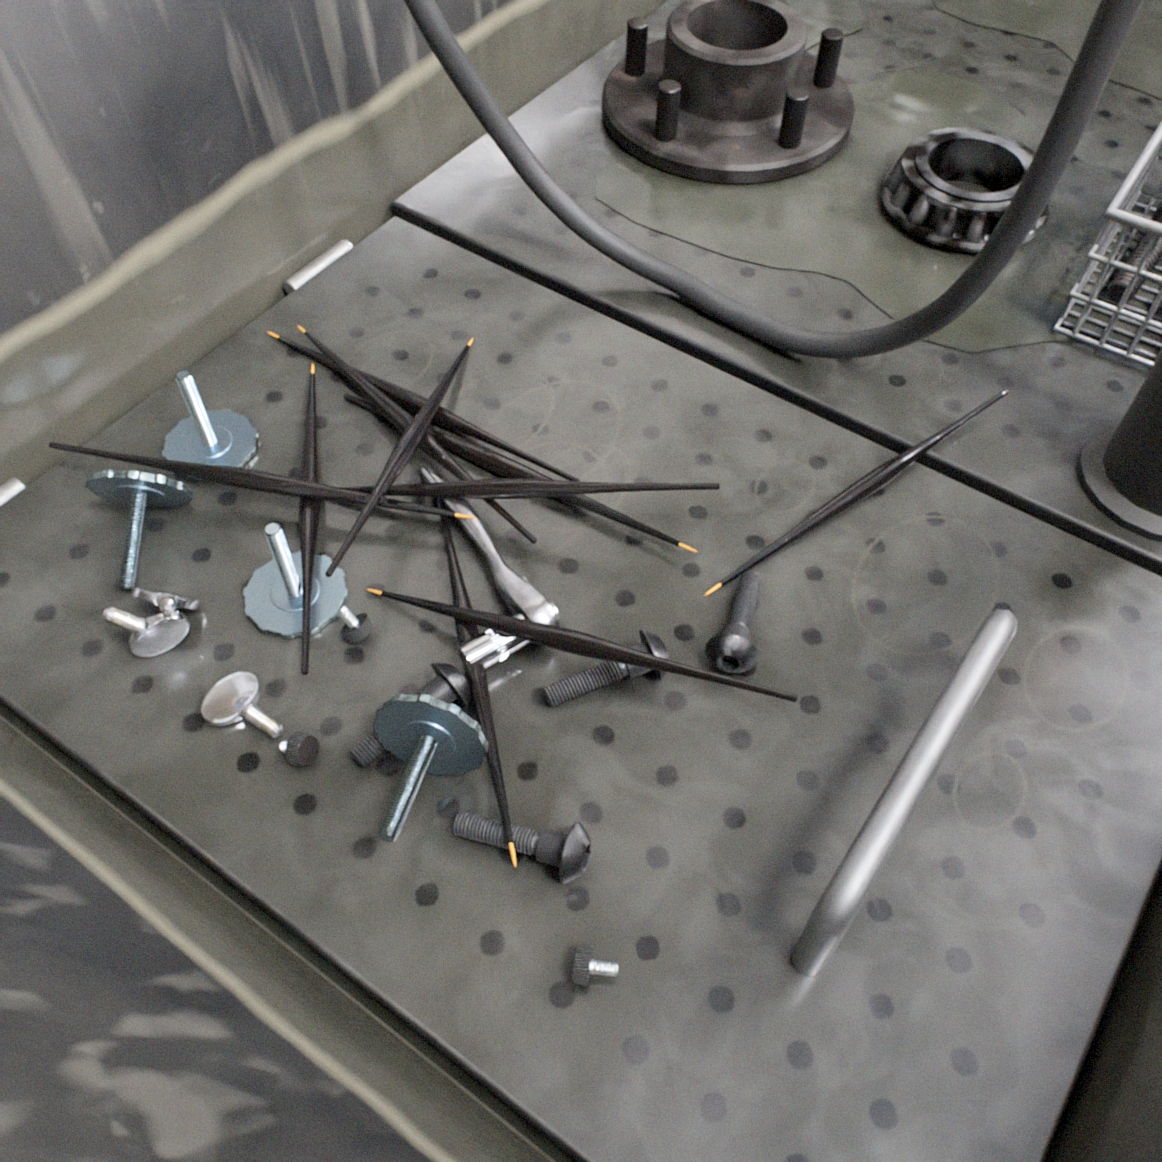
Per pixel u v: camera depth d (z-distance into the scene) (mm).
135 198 429
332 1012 294
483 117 460
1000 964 322
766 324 474
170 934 274
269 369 470
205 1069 217
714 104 553
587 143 574
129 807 388
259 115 461
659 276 493
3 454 428
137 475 388
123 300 444
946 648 388
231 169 461
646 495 430
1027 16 657
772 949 324
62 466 435
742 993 316
